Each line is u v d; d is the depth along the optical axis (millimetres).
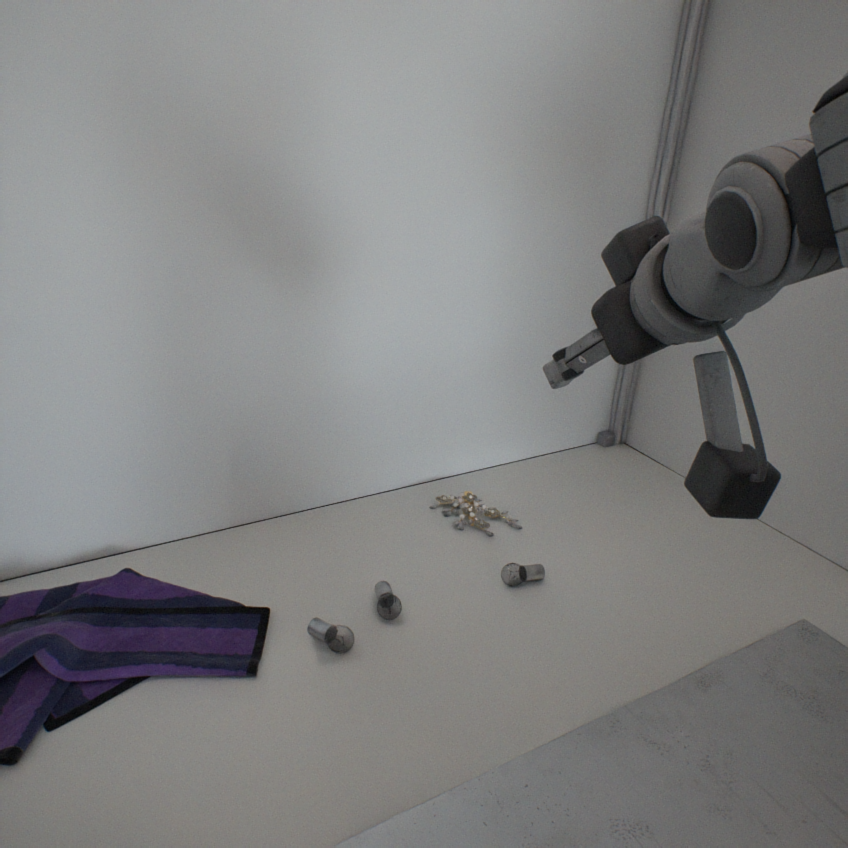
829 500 683
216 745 458
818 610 617
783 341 699
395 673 525
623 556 685
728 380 257
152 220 551
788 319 690
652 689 520
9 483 579
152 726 470
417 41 597
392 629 571
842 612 616
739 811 418
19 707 473
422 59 606
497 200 703
